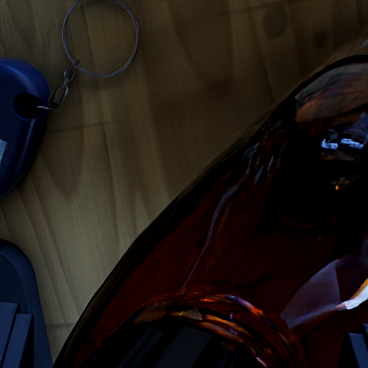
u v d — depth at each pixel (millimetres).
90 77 330
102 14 322
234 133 319
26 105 329
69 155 341
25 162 334
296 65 306
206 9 310
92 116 333
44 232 353
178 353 111
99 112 332
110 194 340
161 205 334
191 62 317
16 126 326
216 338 117
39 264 357
